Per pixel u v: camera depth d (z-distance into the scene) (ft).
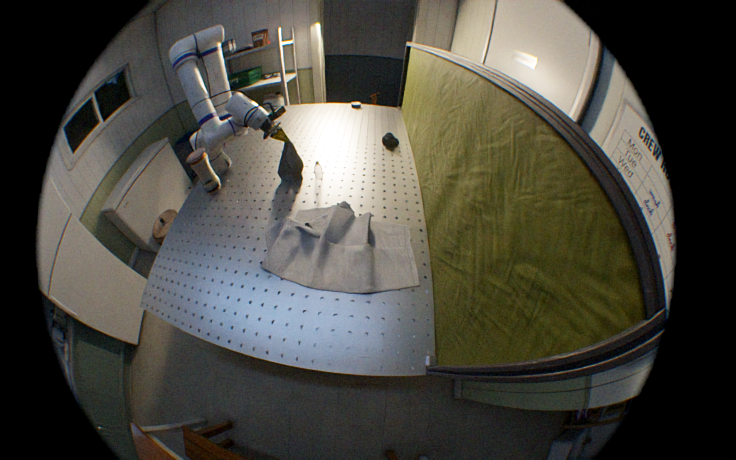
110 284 2.353
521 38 1.044
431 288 2.181
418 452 2.619
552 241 0.619
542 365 0.456
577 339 0.375
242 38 3.361
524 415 2.652
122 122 2.437
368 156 3.413
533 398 1.325
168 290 1.968
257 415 2.983
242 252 2.342
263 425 2.867
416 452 2.623
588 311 0.357
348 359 1.776
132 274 3.313
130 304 3.090
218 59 1.644
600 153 0.232
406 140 3.813
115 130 2.248
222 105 2.351
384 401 3.367
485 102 1.068
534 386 1.415
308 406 3.250
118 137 2.551
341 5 4.552
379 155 3.445
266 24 3.101
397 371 1.715
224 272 2.185
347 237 2.486
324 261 2.293
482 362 1.028
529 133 0.700
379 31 5.903
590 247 0.387
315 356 1.776
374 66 7.786
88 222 1.999
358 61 7.582
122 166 3.265
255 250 2.364
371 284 2.135
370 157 3.399
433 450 2.607
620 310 0.185
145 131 3.882
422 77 2.629
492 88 0.928
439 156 2.206
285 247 2.314
